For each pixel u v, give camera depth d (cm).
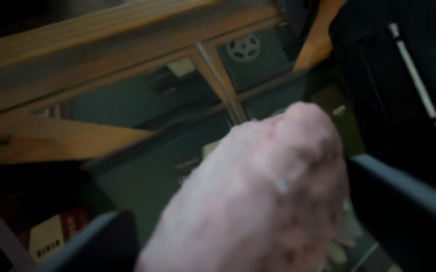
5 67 11.0
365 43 8.7
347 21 9.9
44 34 11.7
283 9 13.4
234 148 5.2
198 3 13.7
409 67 6.6
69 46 11.7
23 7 104.9
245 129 6.7
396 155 7.3
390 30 7.2
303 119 5.0
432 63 6.1
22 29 108.3
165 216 5.1
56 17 113.1
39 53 11.3
